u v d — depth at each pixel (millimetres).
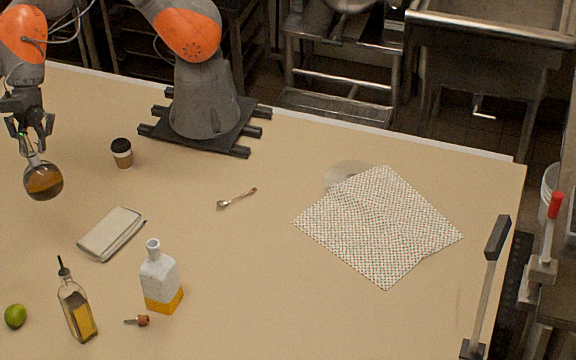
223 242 2446
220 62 2656
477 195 2560
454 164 2662
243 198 2574
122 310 2275
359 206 2506
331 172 2628
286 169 2664
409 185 2593
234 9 3266
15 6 2090
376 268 2356
